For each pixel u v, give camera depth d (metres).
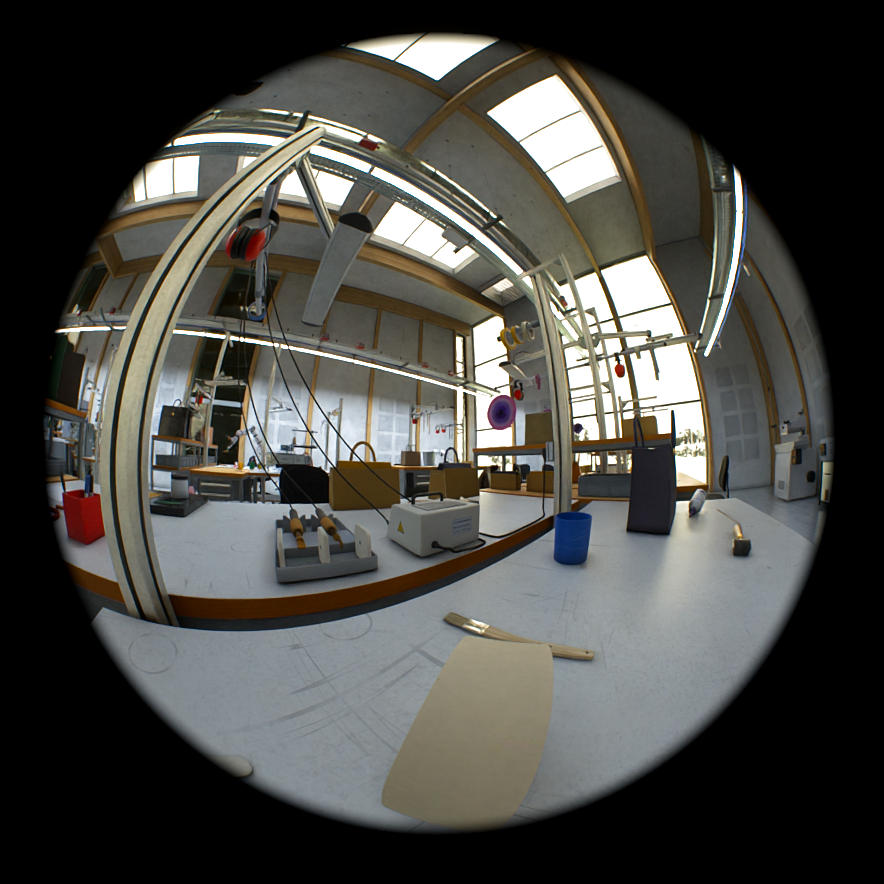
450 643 0.199
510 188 2.930
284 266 4.654
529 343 7.328
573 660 0.137
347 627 0.212
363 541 0.407
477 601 0.292
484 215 1.950
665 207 1.816
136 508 0.094
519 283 2.510
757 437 1.658
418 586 0.400
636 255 4.009
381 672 0.145
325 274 0.719
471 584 0.348
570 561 0.375
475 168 2.481
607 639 0.150
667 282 3.314
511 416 2.174
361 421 6.271
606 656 0.125
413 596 0.400
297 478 1.457
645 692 0.053
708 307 1.480
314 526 0.563
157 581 0.097
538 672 0.056
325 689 0.106
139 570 0.070
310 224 3.486
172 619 0.092
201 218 0.111
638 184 1.467
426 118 1.513
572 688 0.100
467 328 9.545
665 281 3.357
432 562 0.446
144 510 0.111
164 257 0.089
